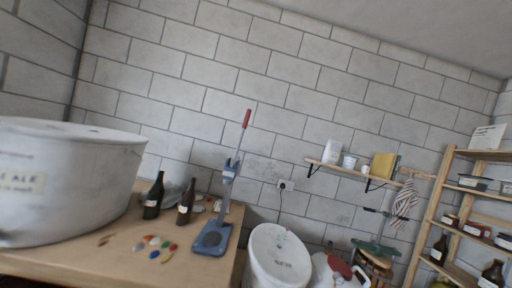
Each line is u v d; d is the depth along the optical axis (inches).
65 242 15.77
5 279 31.18
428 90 38.52
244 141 37.15
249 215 38.24
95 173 16.51
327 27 36.51
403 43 36.53
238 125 36.86
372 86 37.83
